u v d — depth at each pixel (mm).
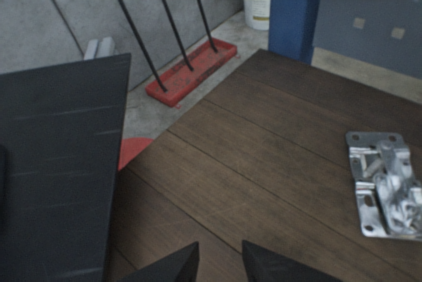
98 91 289
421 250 199
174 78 1689
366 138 259
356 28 304
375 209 219
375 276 192
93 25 1309
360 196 226
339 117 279
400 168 230
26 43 1135
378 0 272
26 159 244
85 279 178
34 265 187
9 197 222
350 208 223
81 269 182
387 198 216
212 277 204
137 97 1636
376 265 196
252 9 1821
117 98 279
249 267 121
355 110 283
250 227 223
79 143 248
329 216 221
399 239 205
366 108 282
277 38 339
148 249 222
